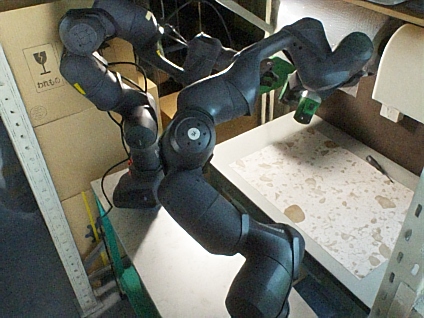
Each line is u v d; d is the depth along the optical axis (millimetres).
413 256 597
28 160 1475
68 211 1832
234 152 1763
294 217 1462
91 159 1773
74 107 1606
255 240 872
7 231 2515
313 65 987
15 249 2405
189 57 1348
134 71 1673
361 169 1654
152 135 1287
